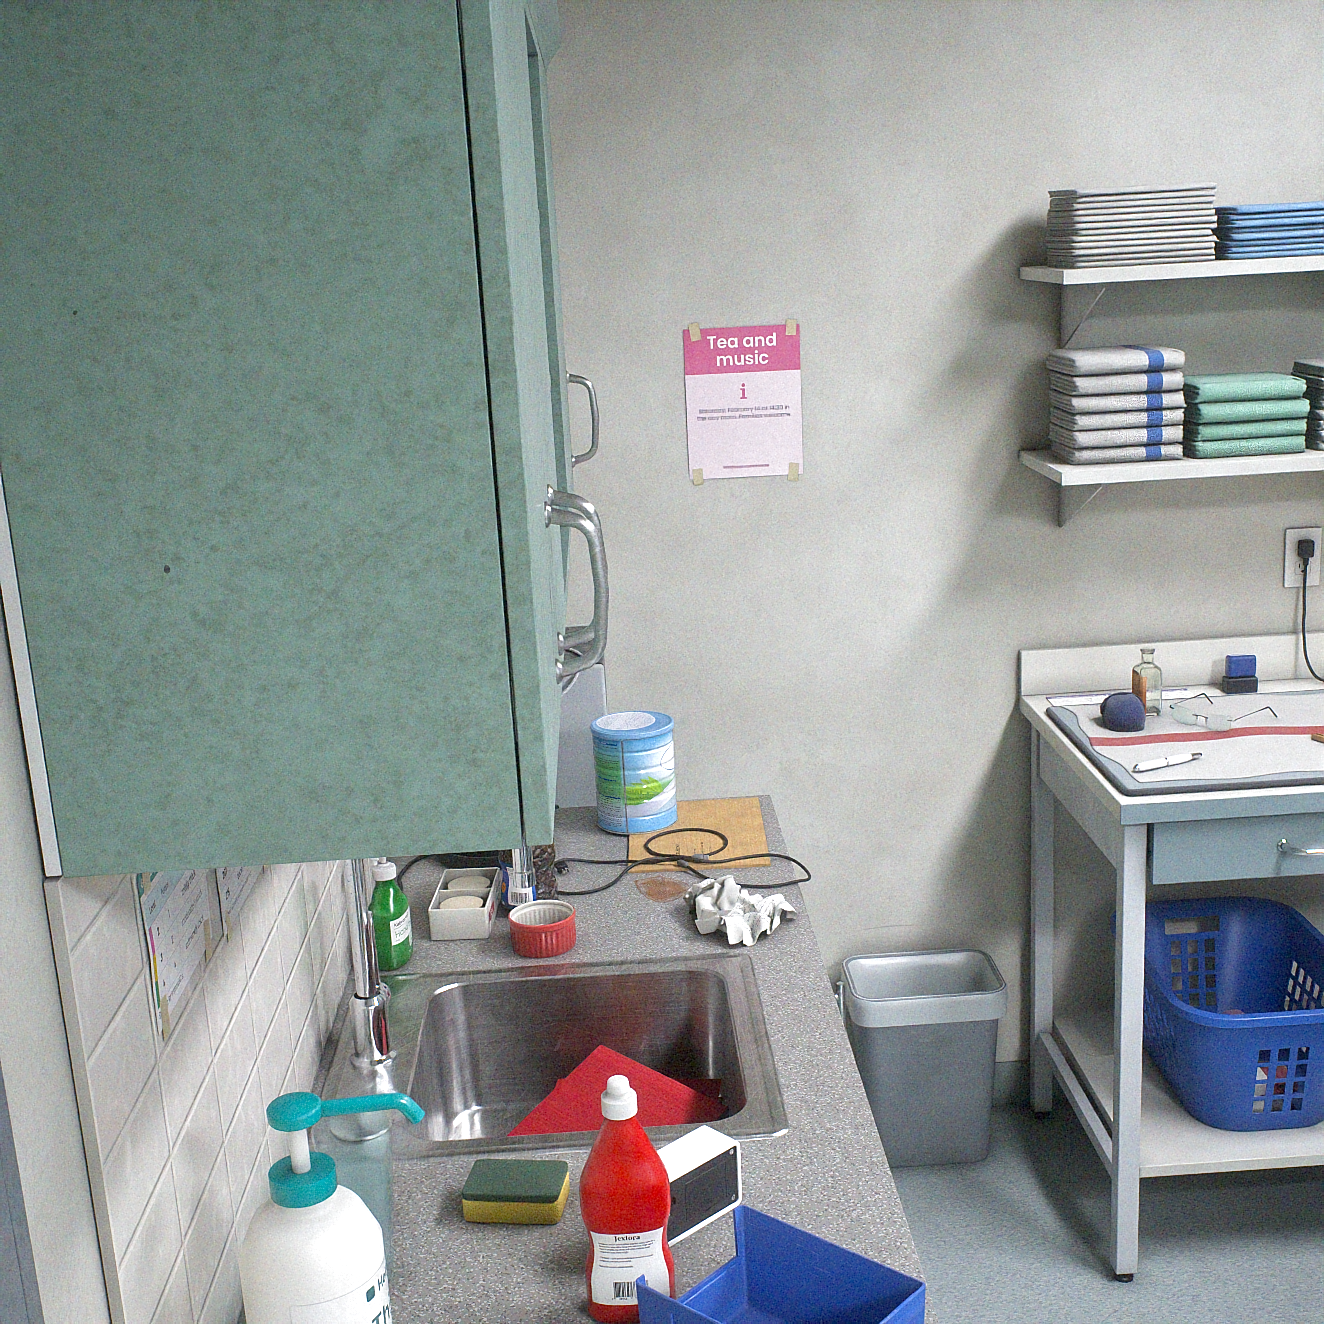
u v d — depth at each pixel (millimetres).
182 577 1049
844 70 3024
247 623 1058
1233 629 3317
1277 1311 2855
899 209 3089
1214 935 3368
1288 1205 3152
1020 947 3470
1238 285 3148
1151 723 3051
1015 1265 3018
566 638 1445
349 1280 1245
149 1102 1270
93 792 1082
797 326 3133
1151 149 3080
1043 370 3174
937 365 3163
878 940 3454
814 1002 2045
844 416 3180
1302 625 3278
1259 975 3351
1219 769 2786
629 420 3166
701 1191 1593
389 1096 1259
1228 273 2843
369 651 1066
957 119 3053
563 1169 1652
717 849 2550
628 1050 2171
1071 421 2980
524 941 2210
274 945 1747
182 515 1040
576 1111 1972
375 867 2192
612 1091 1418
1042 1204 3197
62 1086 1112
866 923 3443
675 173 3057
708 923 2232
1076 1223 3132
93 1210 1159
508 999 2153
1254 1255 3009
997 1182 3278
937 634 3295
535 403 1273
